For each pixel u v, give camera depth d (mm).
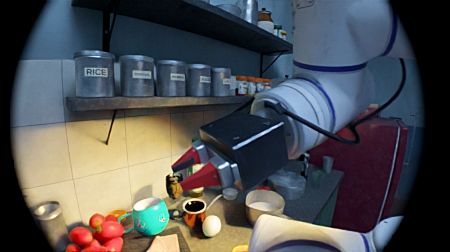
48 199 518
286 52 1221
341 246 223
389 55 191
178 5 574
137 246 547
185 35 838
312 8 189
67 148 556
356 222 1122
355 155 1118
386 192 995
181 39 826
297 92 212
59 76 517
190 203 728
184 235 617
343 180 1180
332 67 206
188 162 208
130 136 708
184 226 663
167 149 834
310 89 214
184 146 901
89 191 616
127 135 699
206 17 676
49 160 519
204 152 217
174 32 796
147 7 580
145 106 504
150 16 656
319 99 208
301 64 234
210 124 228
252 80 976
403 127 912
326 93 213
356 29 177
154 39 736
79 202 593
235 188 954
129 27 659
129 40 666
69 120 553
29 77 454
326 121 208
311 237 214
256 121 202
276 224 283
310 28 202
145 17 663
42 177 504
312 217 708
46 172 513
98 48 595
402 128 913
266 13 1023
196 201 734
